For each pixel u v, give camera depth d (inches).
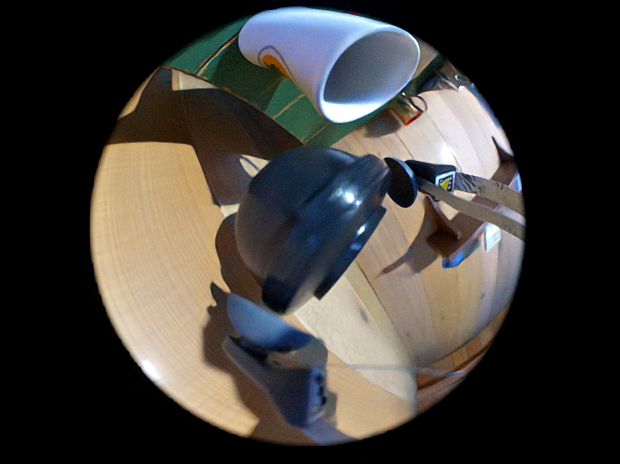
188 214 4.46
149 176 3.13
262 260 2.13
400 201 3.99
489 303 11.01
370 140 16.32
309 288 2.11
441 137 12.19
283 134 19.64
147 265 2.30
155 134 3.49
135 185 2.44
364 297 15.57
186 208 4.47
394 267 19.18
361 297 14.74
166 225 3.43
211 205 5.71
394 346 15.53
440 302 17.21
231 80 3.22
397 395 6.94
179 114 5.40
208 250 4.60
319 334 6.60
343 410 3.21
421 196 15.80
